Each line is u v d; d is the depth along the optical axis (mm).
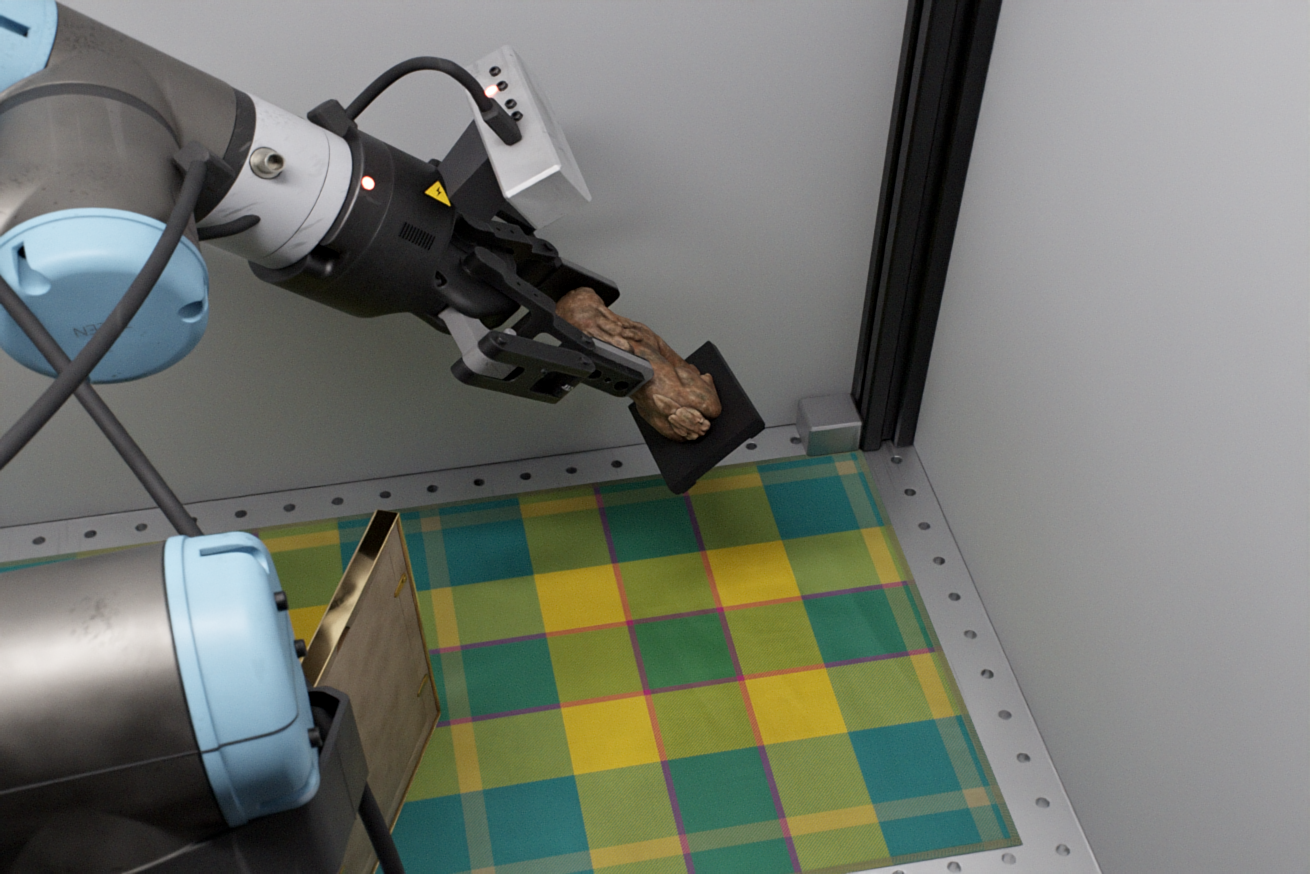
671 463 775
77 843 366
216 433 878
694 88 753
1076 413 703
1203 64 549
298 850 393
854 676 843
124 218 513
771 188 811
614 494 925
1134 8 592
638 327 770
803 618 867
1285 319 524
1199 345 583
